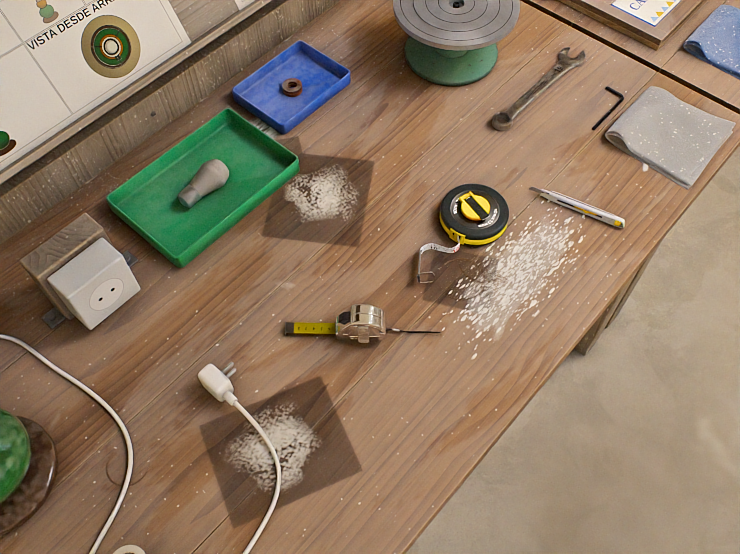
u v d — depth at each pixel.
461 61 1.192
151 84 1.096
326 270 0.998
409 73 1.204
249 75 1.169
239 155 1.107
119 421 0.879
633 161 1.099
